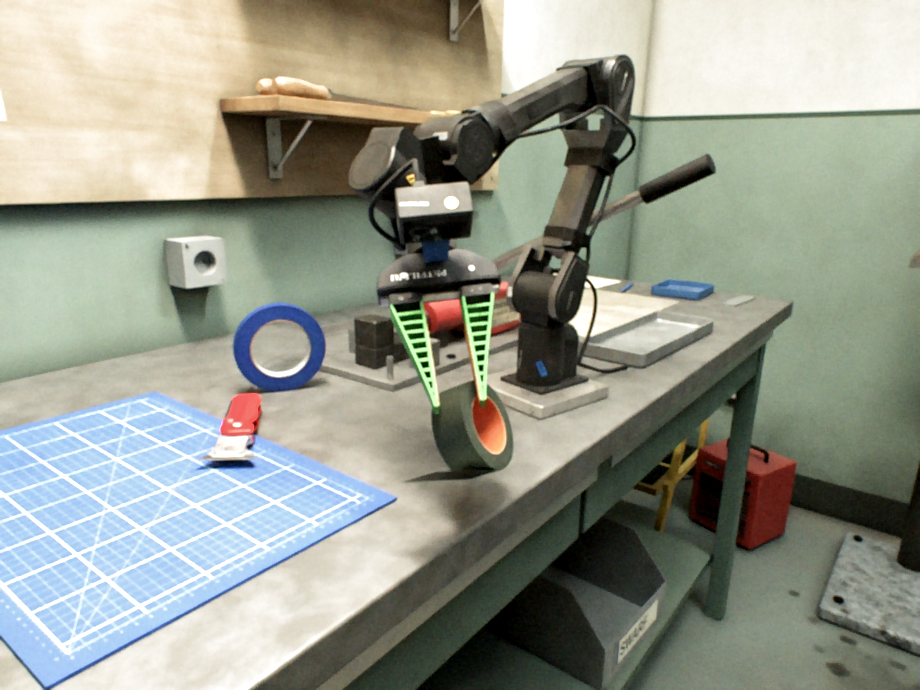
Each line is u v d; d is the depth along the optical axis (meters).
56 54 0.889
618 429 0.823
